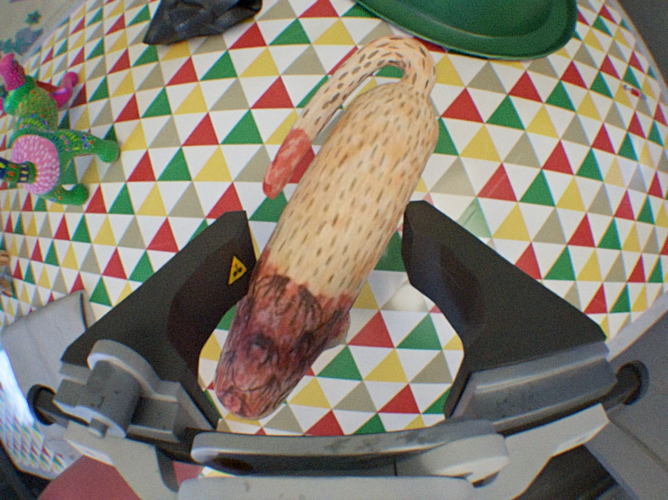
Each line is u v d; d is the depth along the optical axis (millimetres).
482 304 79
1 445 1428
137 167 227
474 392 59
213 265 105
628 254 194
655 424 491
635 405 637
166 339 73
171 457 59
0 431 295
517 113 199
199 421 69
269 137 217
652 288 191
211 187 222
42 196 177
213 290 107
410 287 213
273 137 216
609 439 608
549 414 54
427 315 213
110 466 128
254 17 213
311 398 223
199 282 99
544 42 188
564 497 970
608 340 199
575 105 193
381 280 214
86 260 237
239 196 220
